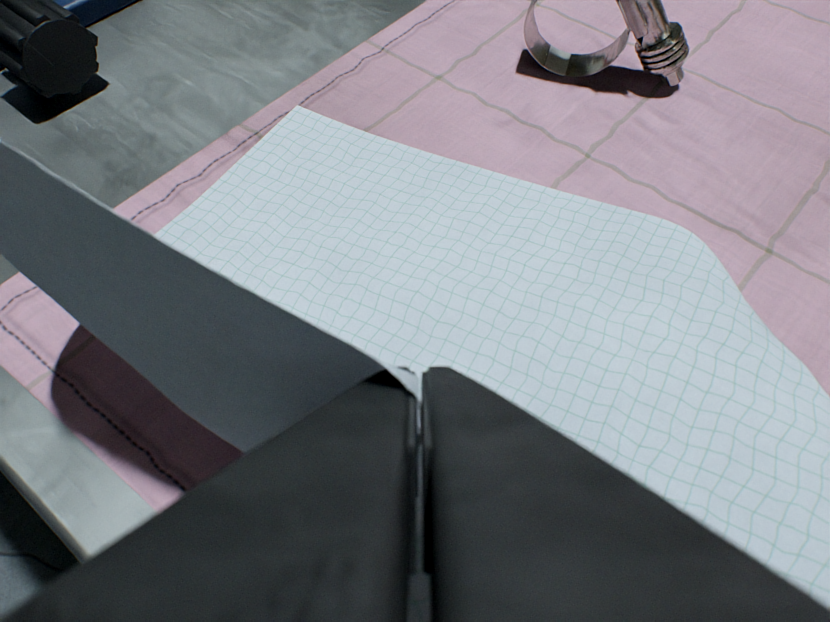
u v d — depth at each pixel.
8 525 1.018
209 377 0.143
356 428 0.097
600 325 0.192
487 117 0.271
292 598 0.059
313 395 0.139
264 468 0.085
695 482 0.168
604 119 0.271
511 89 0.281
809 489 0.160
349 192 0.242
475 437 0.094
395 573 0.066
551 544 0.067
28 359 0.204
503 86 0.282
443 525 0.073
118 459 0.186
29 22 0.246
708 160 0.258
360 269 0.216
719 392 0.176
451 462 0.086
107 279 0.129
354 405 0.106
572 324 0.194
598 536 0.069
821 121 0.271
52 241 0.128
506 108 0.274
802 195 0.248
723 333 0.185
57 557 0.992
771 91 0.282
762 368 0.179
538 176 0.252
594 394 0.184
